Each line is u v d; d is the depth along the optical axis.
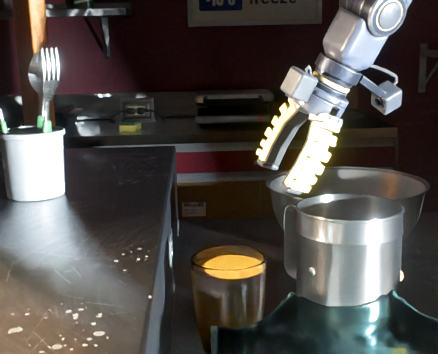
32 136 0.850
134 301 0.539
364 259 0.752
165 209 0.824
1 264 0.635
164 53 3.025
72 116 2.583
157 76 3.046
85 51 3.012
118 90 3.053
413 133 3.141
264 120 2.595
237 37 3.021
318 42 3.038
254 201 2.546
